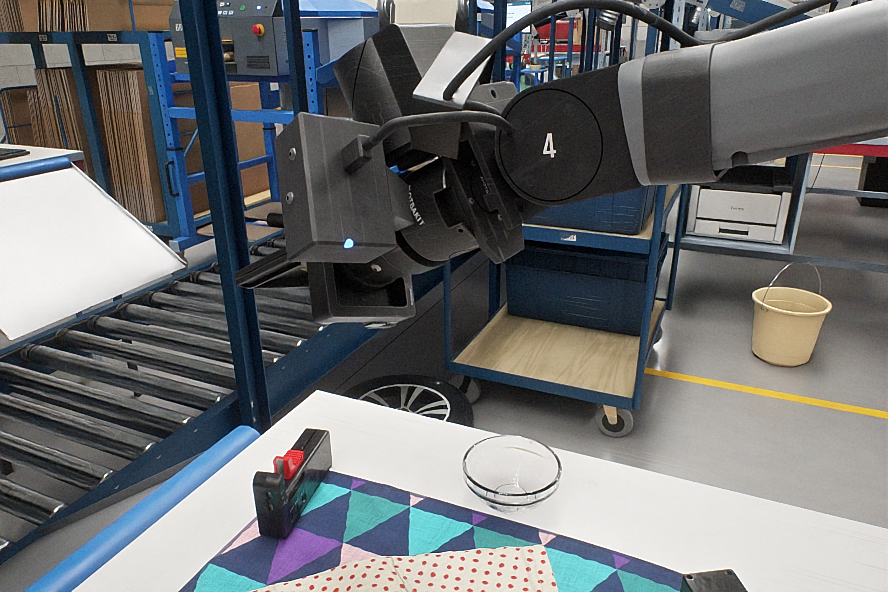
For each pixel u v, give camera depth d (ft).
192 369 5.221
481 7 15.591
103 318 6.080
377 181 1.073
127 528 1.901
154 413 4.582
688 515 1.911
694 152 0.900
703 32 10.992
